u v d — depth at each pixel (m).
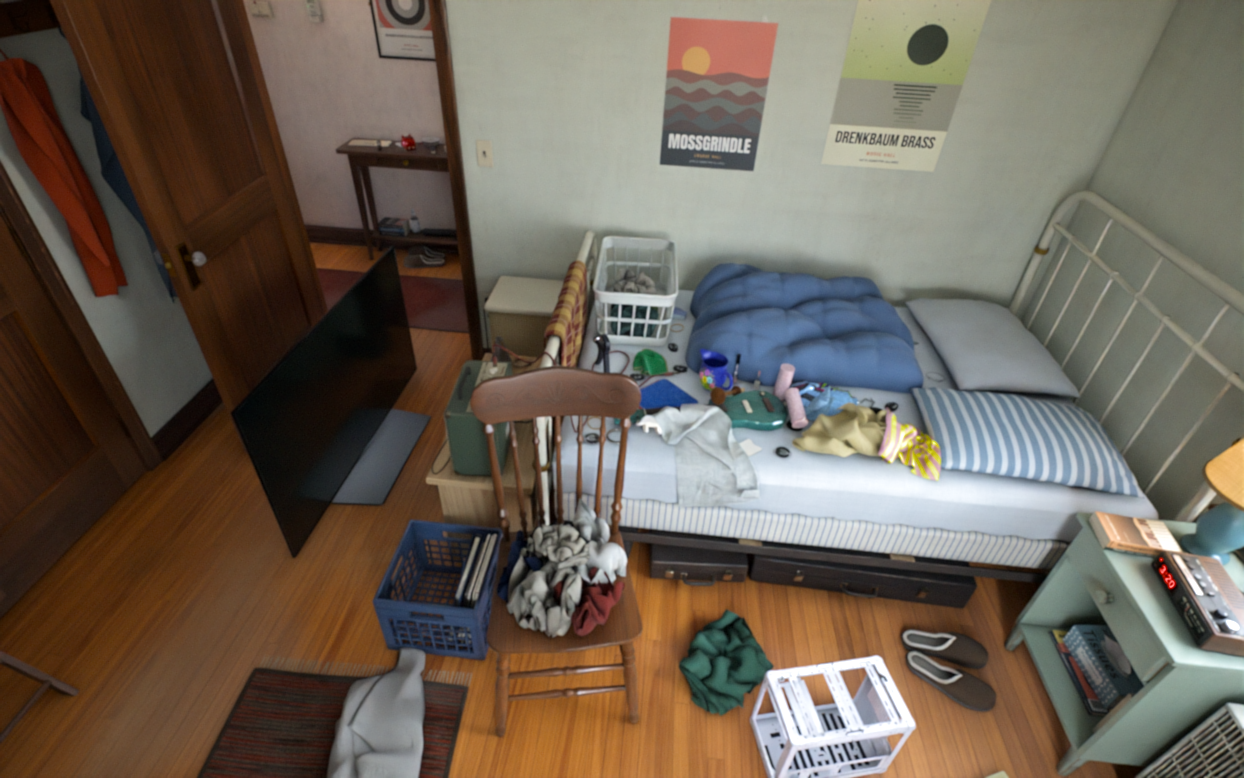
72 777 1.776
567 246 2.967
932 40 2.331
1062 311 2.530
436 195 4.303
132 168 2.054
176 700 1.956
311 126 4.104
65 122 2.210
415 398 3.187
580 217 2.875
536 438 1.792
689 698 2.023
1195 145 2.063
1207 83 2.038
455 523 2.304
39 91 2.027
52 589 2.247
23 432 2.175
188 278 2.330
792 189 2.707
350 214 4.449
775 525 2.112
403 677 1.989
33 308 2.158
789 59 2.415
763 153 2.630
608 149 2.682
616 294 2.370
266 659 2.072
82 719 1.901
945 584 2.252
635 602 1.777
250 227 2.680
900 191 2.668
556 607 1.578
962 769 1.884
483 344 3.350
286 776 1.794
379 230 4.279
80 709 1.924
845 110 2.501
